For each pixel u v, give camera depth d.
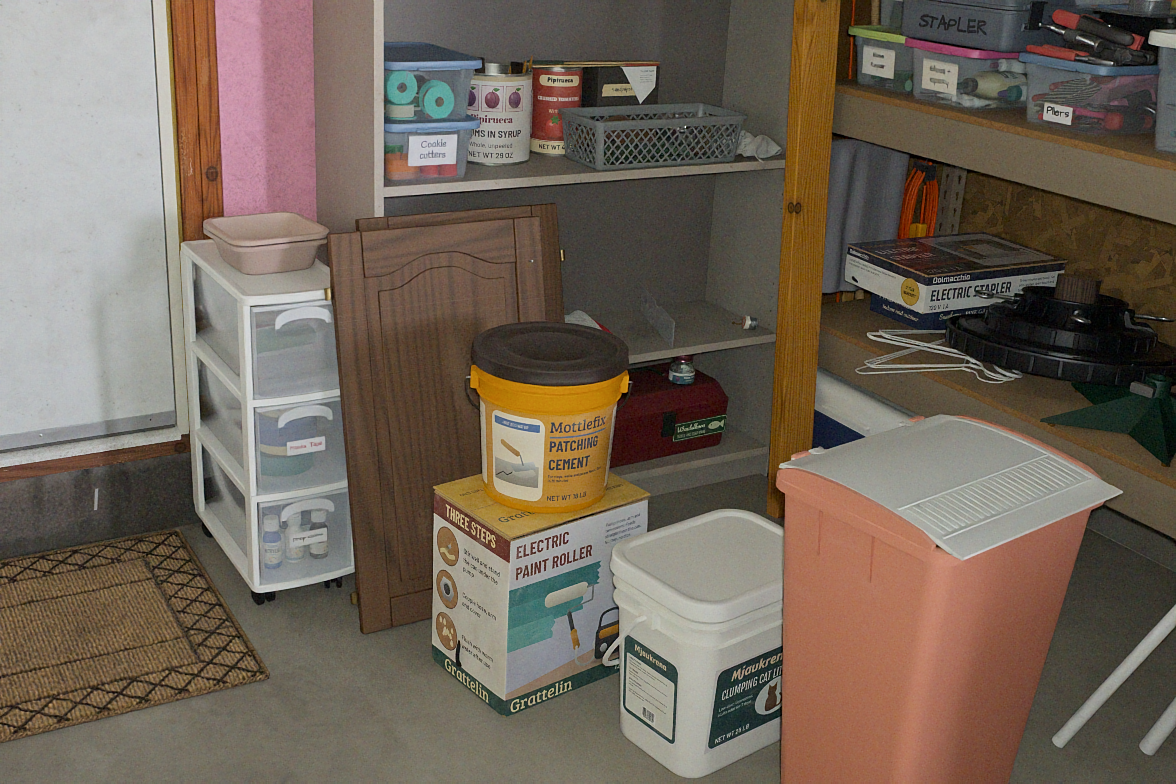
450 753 2.120
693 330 3.058
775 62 2.944
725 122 2.799
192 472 2.718
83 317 2.548
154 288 2.600
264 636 2.410
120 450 2.668
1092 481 1.777
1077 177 2.314
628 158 2.765
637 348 2.920
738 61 3.053
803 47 2.675
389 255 2.348
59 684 2.224
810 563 1.764
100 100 2.437
